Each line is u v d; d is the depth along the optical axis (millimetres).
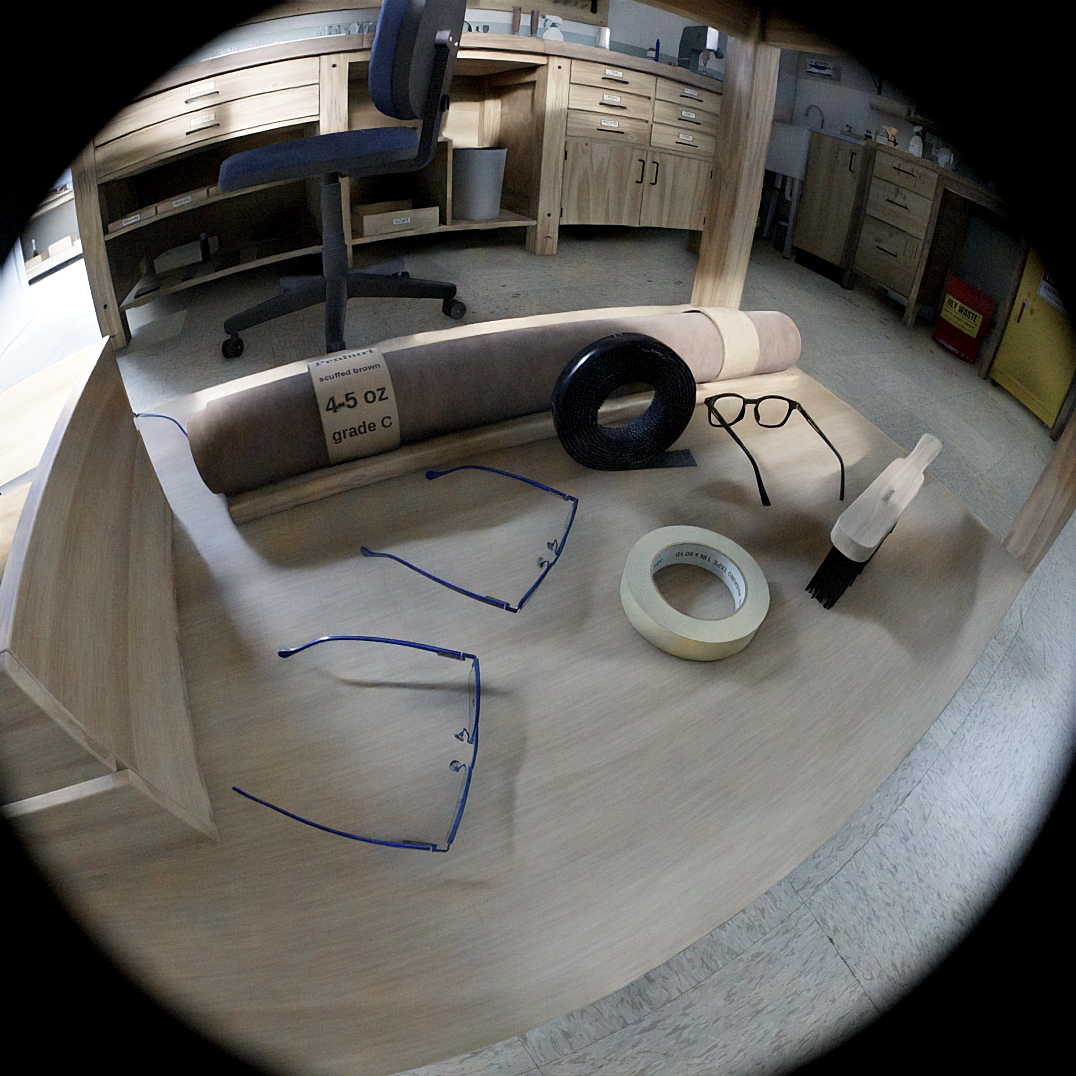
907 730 317
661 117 1540
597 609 398
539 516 467
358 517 455
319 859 252
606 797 294
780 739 320
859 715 331
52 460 185
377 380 449
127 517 298
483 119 1757
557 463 523
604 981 210
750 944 360
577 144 1530
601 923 237
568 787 298
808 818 277
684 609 401
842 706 337
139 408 980
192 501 461
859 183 1779
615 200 1762
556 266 1711
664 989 335
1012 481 1003
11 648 113
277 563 412
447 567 420
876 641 380
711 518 479
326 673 344
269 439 422
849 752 309
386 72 664
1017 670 571
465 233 2090
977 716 521
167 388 1043
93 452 249
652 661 366
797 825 274
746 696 346
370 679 344
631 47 1735
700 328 594
